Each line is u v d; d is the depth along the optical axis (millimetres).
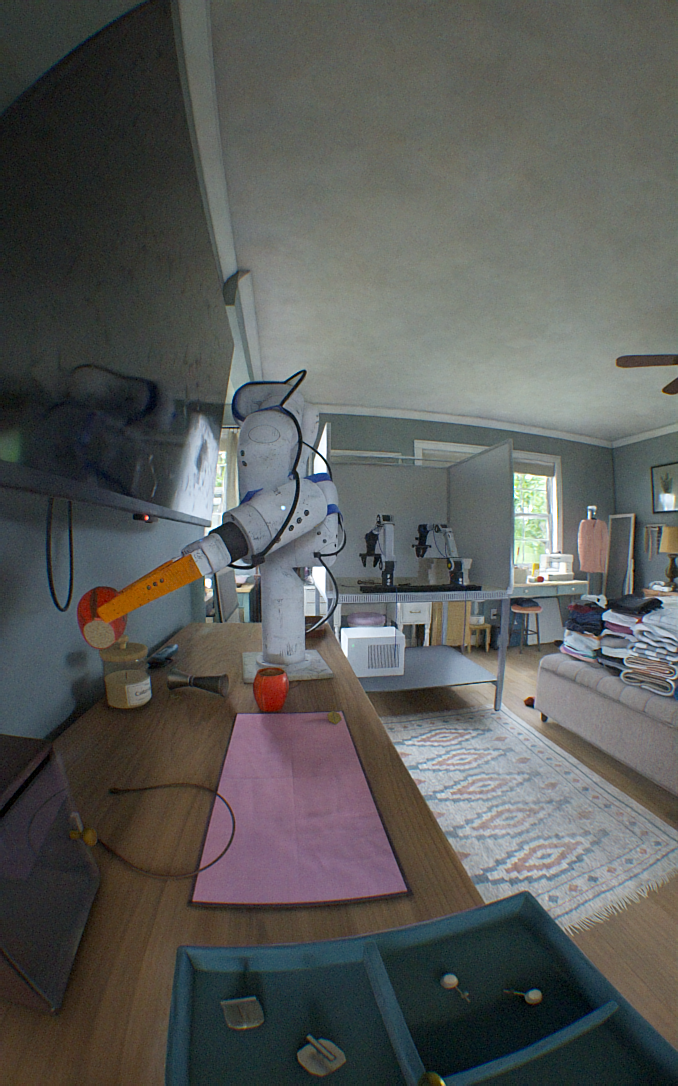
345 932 197
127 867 236
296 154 914
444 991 94
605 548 4014
